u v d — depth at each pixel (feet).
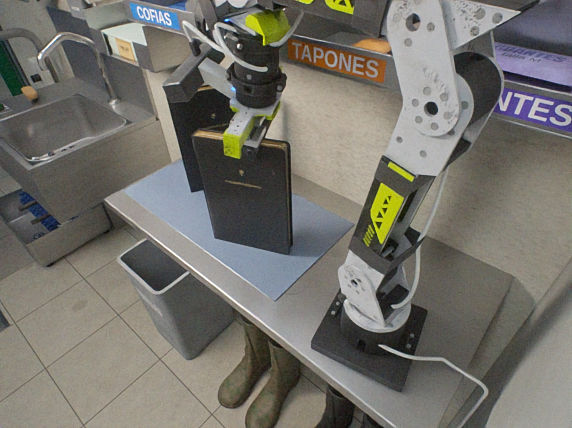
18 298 5.775
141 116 3.982
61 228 6.051
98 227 6.571
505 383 1.728
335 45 1.482
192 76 1.532
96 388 4.670
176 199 2.752
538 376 1.218
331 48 1.500
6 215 6.890
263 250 2.331
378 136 2.245
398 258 1.383
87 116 4.598
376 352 1.728
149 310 4.699
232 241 2.377
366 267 1.484
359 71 1.470
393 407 1.609
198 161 2.018
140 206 2.717
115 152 3.814
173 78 1.510
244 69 1.458
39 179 3.359
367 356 1.736
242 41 1.357
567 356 1.032
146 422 4.348
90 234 6.508
